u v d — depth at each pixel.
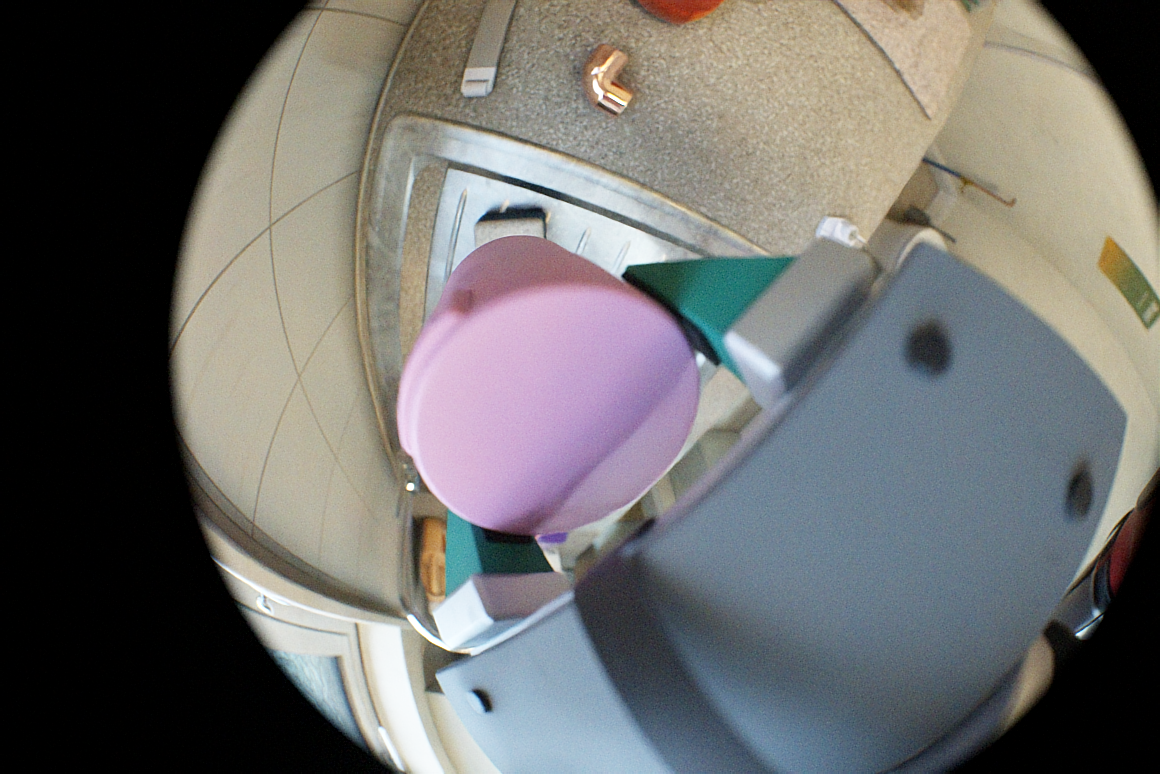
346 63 0.056
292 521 0.094
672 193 0.297
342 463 0.232
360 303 0.249
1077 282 0.581
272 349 0.096
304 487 0.131
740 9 0.169
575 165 0.248
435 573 0.527
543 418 0.054
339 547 0.176
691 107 0.239
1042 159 0.388
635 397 0.064
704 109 0.242
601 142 0.243
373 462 0.350
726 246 0.354
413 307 0.284
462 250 0.271
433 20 0.099
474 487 0.051
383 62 0.098
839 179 0.324
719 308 0.057
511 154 0.223
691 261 0.068
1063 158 0.269
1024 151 0.460
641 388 0.064
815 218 0.357
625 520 3.508
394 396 0.350
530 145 0.222
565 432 0.058
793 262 0.052
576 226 0.297
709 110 0.244
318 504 0.153
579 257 0.074
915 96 0.239
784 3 0.163
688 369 0.069
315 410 0.172
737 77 0.223
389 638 0.255
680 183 0.291
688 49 0.196
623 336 0.057
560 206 0.278
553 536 0.776
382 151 0.163
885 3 0.139
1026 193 0.633
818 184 0.324
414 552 0.570
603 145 0.246
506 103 0.190
